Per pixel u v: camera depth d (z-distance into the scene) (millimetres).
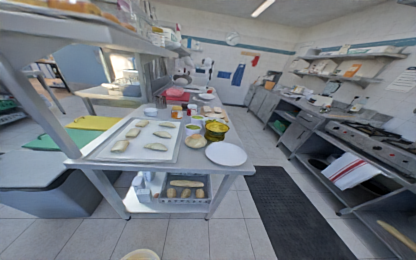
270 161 1852
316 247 974
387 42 1583
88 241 860
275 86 3404
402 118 1395
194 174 1178
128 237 903
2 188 590
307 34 2828
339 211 1215
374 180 1500
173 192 973
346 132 1250
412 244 893
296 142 1771
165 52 579
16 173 643
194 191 1045
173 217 1050
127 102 1322
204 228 1006
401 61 1453
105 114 2576
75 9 230
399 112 1420
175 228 984
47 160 736
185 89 1666
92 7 240
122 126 722
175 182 1057
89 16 221
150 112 881
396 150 937
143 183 966
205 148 639
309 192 1439
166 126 768
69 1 226
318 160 1713
